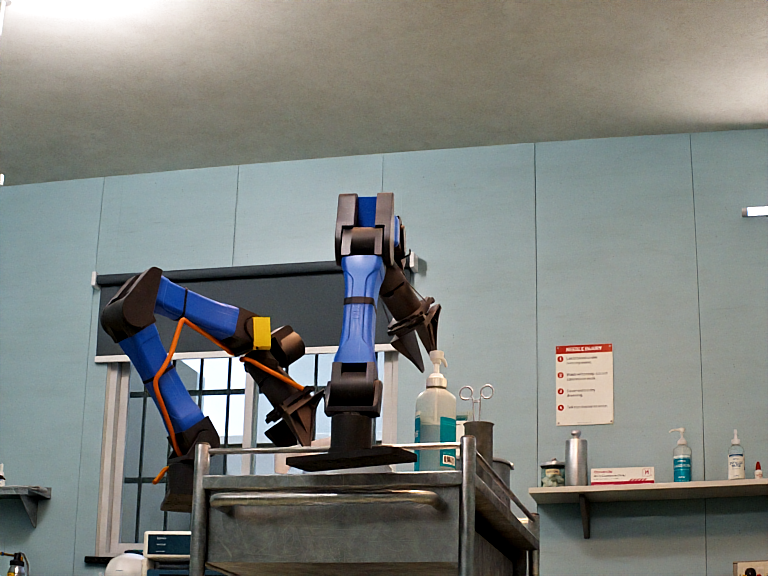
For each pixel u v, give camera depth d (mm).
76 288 5791
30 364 5737
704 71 4880
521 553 2847
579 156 5447
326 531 2214
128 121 5393
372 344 2215
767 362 5036
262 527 2240
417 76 4997
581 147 5456
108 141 5573
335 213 5615
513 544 2770
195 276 5609
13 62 4917
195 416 2567
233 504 2175
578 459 4894
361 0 4492
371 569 2298
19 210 5975
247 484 2247
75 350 5706
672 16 4520
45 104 5249
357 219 2370
